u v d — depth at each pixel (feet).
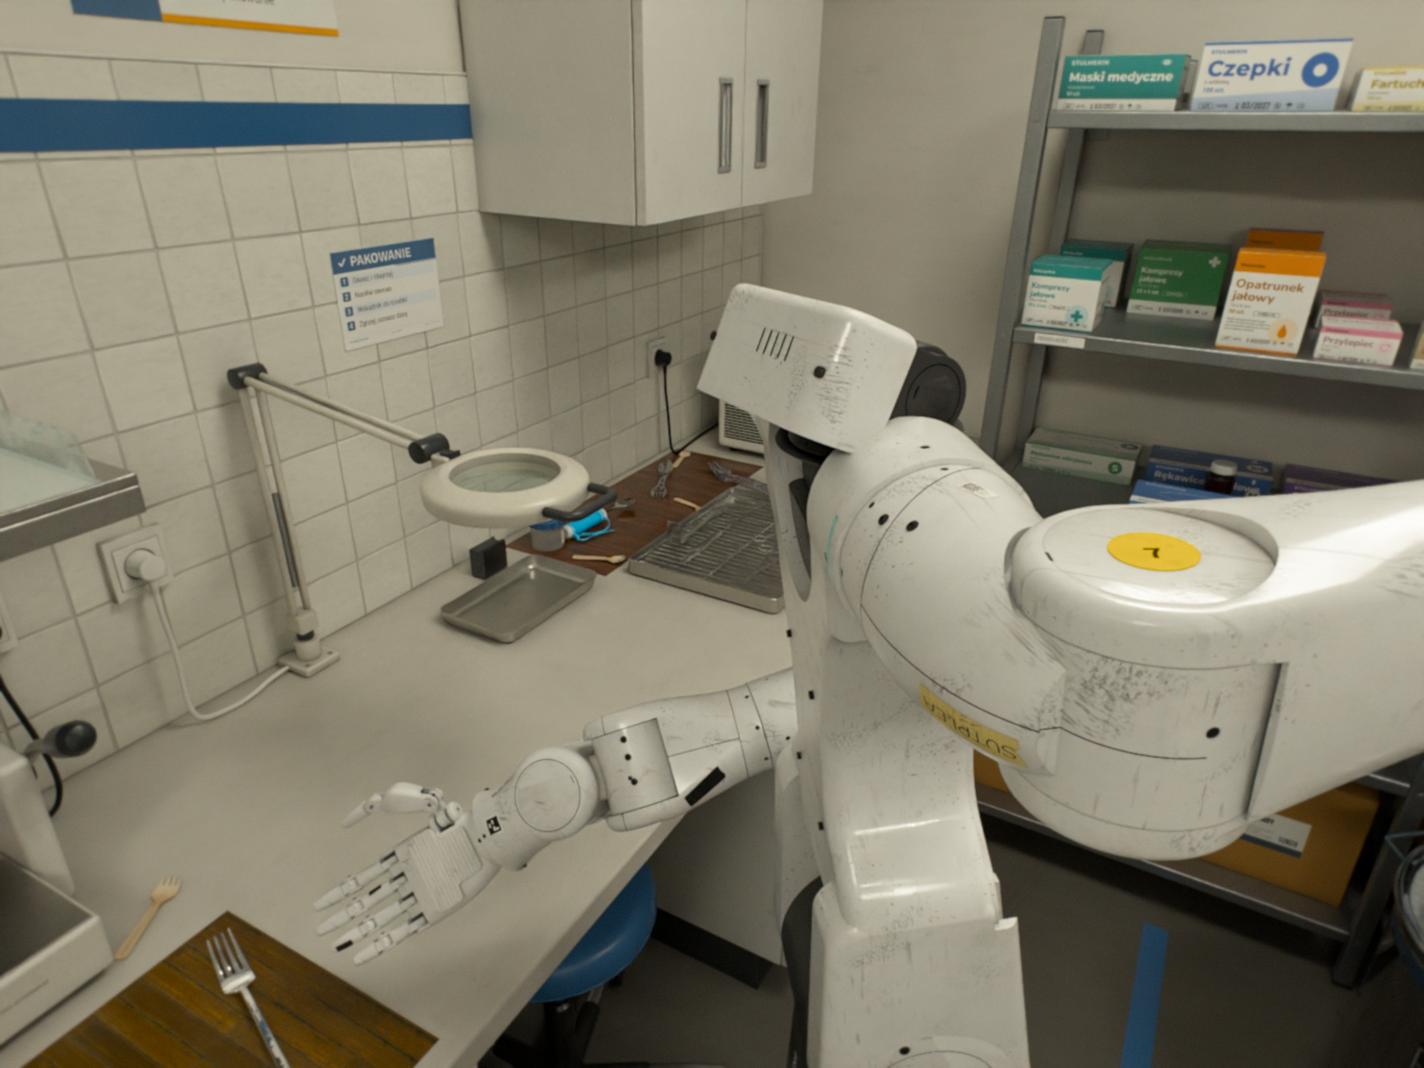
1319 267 5.132
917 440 1.479
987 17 6.655
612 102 4.454
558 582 5.368
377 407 4.762
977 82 6.833
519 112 4.729
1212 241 6.481
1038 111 5.426
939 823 1.990
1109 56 5.248
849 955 1.956
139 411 3.729
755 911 6.069
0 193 3.183
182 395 3.865
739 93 5.115
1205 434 6.942
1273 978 6.536
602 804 2.686
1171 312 6.259
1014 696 1.085
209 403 3.974
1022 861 7.456
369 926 2.791
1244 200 6.309
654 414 7.148
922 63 6.967
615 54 4.358
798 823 2.453
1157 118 5.165
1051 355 7.268
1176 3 6.111
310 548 4.592
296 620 4.415
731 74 5.000
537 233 5.533
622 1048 5.960
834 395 1.489
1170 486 6.274
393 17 4.389
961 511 1.267
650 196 4.587
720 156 5.071
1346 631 0.973
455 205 4.928
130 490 2.804
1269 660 0.979
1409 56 5.672
